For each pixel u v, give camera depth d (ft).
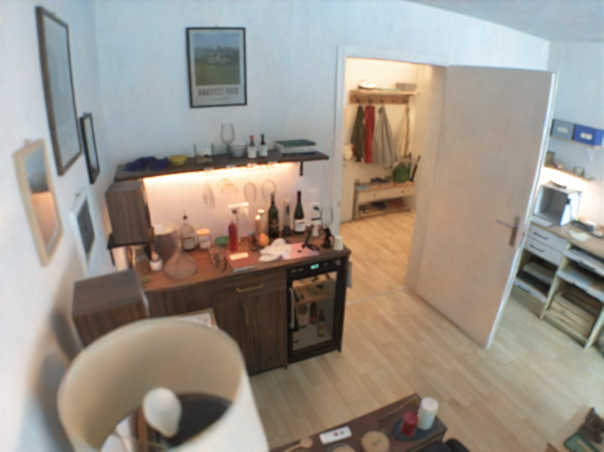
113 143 6.008
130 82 5.729
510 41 8.783
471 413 6.580
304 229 7.908
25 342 1.606
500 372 7.576
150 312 5.993
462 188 8.405
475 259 8.339
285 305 7.062
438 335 8.934
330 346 8.218
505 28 8.539
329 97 7.373
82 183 3.659
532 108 6.208
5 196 1.642
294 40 6.601
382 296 10.642
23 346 1.569
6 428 1.190
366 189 15.593
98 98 5.258
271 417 6.660
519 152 6.710
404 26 7.383
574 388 6.828
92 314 2.069
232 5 5.886
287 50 6.630
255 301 6.726
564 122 9.113
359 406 6.921
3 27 1.630
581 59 8.631
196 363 2.183
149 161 5.855
